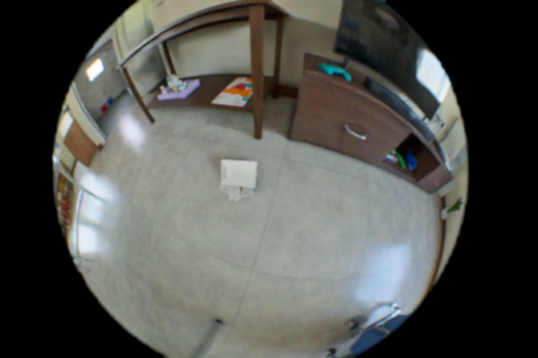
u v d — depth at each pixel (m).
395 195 0.609
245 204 0.620
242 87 0.762
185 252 0.494
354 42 0.297
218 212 0.599
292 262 0.490
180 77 1.038
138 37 0.484
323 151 0.767
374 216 0.561
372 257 0.446
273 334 0.274
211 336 0.173
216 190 0.651
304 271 0.465
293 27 0.491
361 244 0.496
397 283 0.271
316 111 0.539
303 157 0.744
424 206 0.513
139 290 0.297
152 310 0.238
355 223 0.556
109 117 1.313
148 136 0.857
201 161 0.730
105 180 0.646
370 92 0.354
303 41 0.573
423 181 0.496
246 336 0.263
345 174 0.693
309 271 0.463
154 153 0.767
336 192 0.643
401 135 0.395
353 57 0.377
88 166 0.706
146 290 0.320
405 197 0.592
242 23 0.517
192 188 0.653
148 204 0.594
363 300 0.308
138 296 0.263
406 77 0.245
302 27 0.471
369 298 0.301
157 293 0.335
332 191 0.646
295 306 0.372
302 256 0.501
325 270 0.457
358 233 0.528
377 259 0.431
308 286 0.424
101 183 0.626
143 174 0.687
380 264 0.409
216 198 0.631
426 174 0.444
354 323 0.183
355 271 0.427
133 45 0.518
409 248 0.387
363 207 0.594
